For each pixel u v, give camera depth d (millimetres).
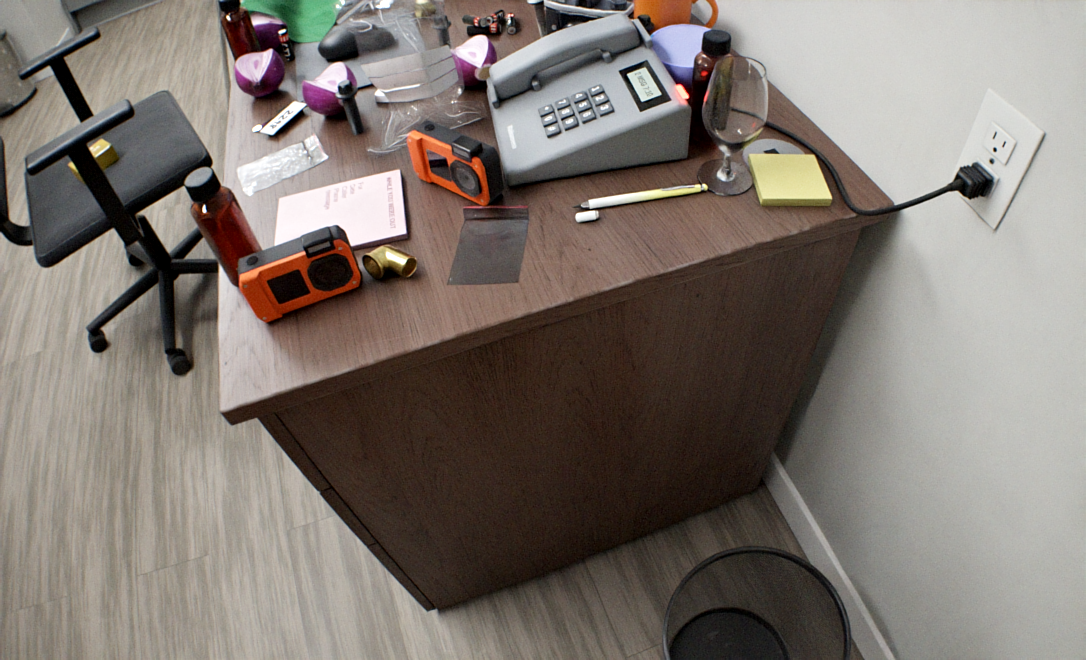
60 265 1684
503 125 718
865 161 718
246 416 530
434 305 584
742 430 984
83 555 1136
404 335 563
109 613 1065
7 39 2201
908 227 684
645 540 1201
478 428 702
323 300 589
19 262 1702
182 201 1840
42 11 2440
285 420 569
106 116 965
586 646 1079
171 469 1274
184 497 1235
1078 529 546
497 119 729
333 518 1221
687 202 667
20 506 1192
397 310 581
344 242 556
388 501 746
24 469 1252
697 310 694
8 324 1538
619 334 672
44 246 1071
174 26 2725
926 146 616
